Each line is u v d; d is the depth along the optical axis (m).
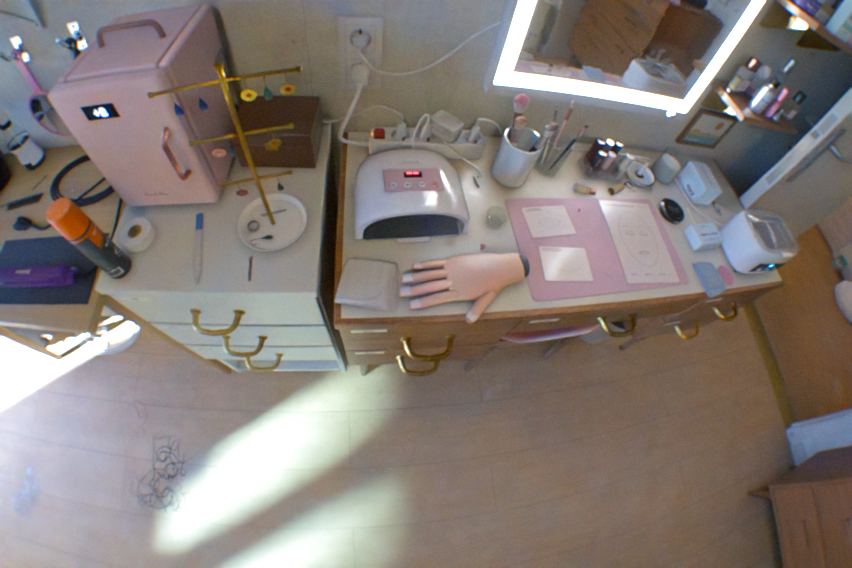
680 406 1.247
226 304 0.558
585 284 0.636
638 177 0.818
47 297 0.481
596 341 1.338
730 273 0.696
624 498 1.042
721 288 0.661
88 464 0.875
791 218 1.002
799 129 0.841
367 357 0.760
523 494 1.043
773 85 0.576
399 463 1.068
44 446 0.859
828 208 1.011
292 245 0.567
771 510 0.984
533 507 1.020
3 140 0.621
